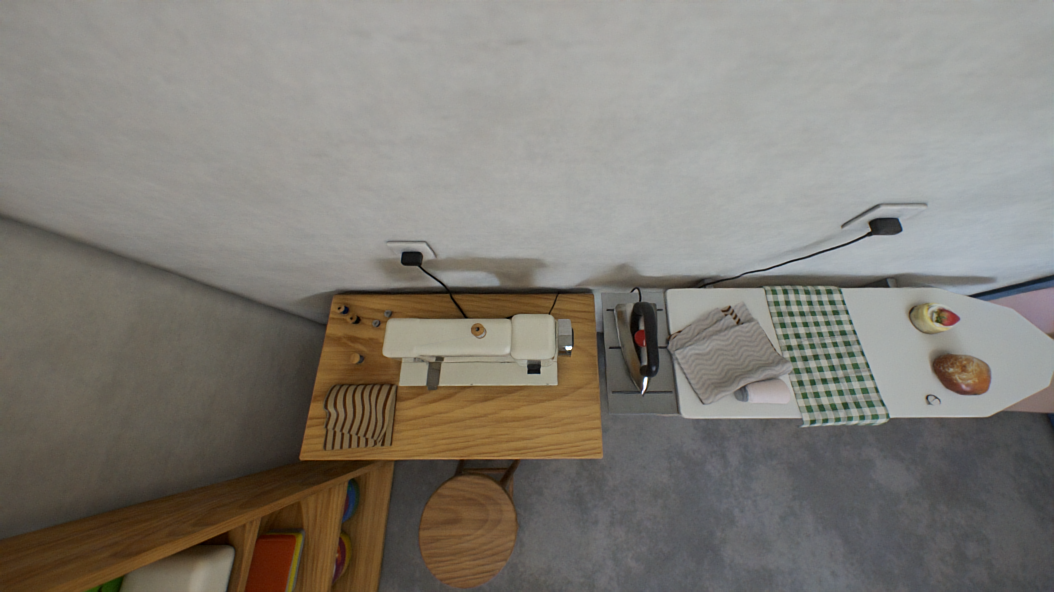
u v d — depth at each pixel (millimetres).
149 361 867
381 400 916
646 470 1559
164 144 454
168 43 325
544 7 296
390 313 1021
